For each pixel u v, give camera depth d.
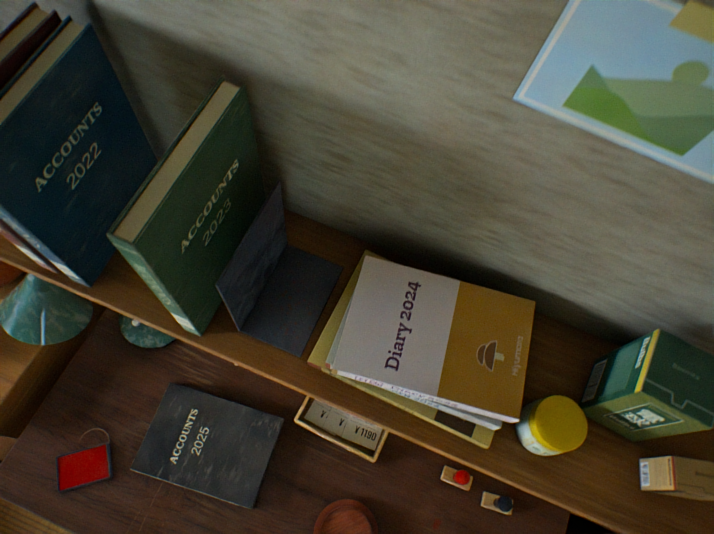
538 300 0.592
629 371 0.498
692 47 0.280
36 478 0.924
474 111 0.382
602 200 0.410
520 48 0.322
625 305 0.529
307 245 0.626
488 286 0.610
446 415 0.544
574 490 0.540
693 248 0.417
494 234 0.511
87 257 0.553
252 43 0.412
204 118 0.412
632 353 0.512
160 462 0.932
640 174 0.372
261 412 0.982
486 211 0.483
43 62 0.420
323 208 0.604
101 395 0.989
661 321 0.529
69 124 0.455
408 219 0.551
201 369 1.025
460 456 0.544
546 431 0.507
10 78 0.425
